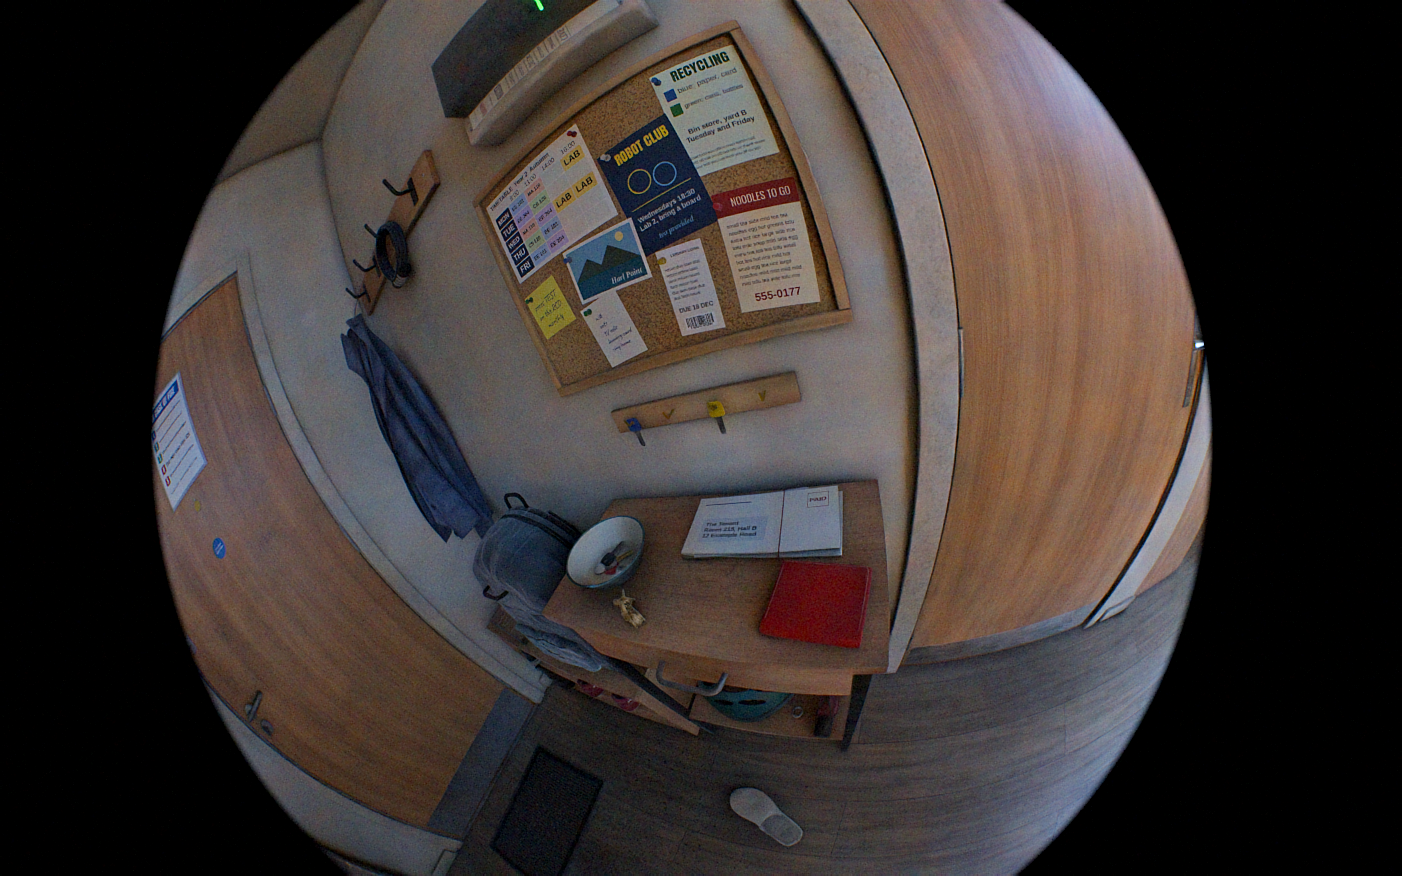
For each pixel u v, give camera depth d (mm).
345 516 623
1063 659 372
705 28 176
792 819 506
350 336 592
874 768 540
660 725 927
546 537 634
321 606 479
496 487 881
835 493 430
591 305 434
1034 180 132
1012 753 293
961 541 445
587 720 1006
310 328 520
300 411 507
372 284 573
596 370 500
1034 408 279
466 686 862
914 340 314
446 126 304
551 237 390
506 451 746
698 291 377
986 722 439
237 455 280
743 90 217
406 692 644
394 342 699
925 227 235
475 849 440
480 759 769
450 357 631
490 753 820
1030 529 365
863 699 316
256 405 351
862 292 318
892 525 480
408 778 470
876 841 331
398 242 435
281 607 341
